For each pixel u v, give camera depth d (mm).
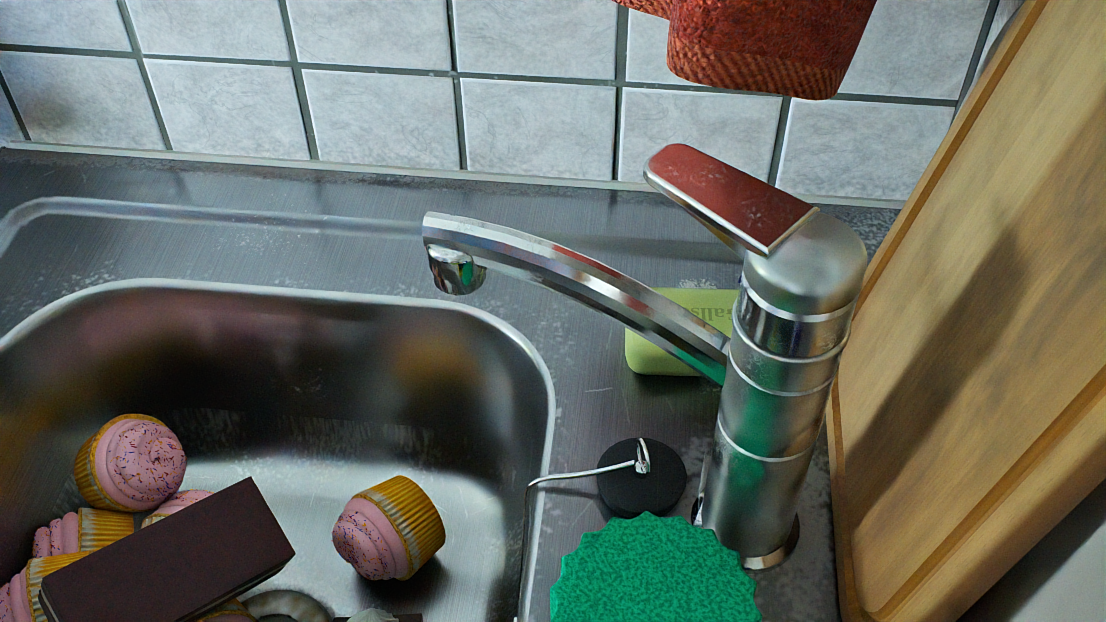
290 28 661
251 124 719
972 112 491
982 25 607
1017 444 389
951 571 417
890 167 686
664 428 598
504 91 676
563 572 495
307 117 710
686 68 505
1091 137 384
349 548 669
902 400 498
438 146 714
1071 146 396
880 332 542
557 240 692
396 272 680
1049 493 366
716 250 683
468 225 472
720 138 684
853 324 583
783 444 467
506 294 666
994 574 403
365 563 662
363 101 695
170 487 675
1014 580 433
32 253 694
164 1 656
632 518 514
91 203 717
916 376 488
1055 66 421
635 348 603
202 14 660
